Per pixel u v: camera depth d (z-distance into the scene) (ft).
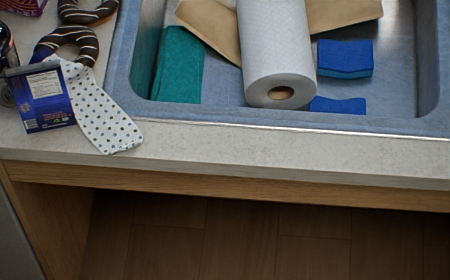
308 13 5.856
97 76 5.118
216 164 4.835
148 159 4.860
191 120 4.942
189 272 7.564
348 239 7.671
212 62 5.748
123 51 5.189
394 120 4.914
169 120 4.948
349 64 5.605
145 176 5.262
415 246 7.619
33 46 5.237
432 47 5.268
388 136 4.864
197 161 4.831
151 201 7.901
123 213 7.850
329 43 5.687
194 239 7.712
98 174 5.297
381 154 4.821
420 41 5.643
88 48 5.085
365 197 5.223
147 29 5.525
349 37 5.818
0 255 6.418
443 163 4.783
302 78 5.263
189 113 4.971
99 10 5.223
